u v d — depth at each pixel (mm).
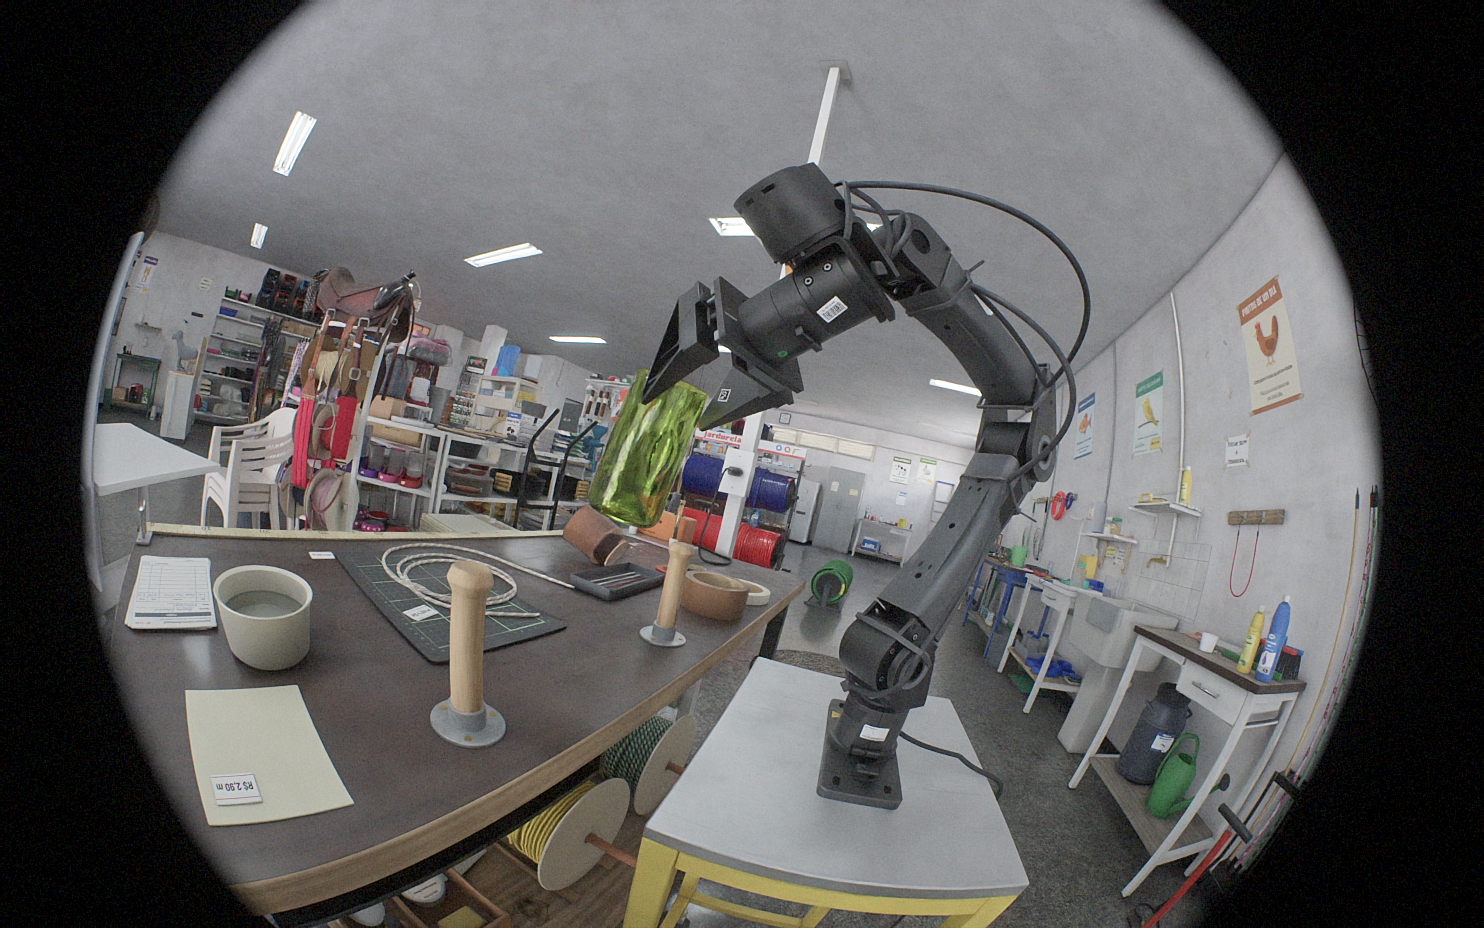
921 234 297
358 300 1208
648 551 941
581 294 4909
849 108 1409
